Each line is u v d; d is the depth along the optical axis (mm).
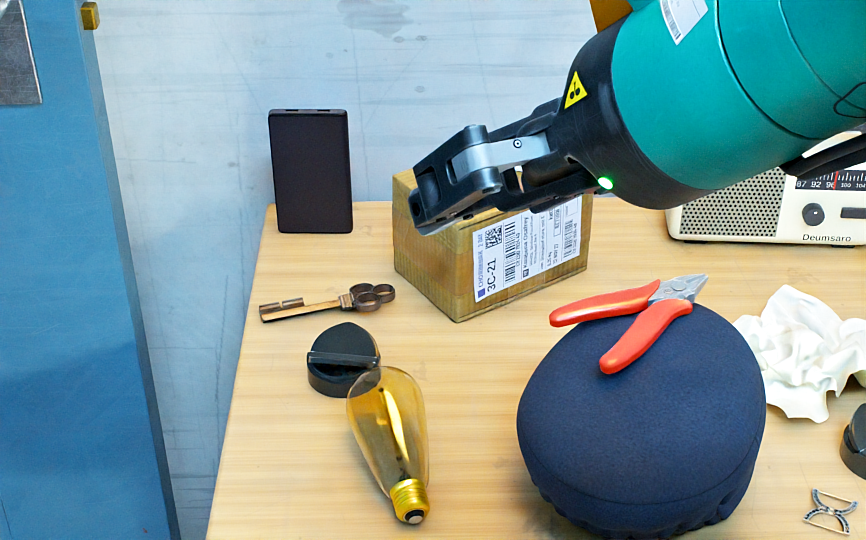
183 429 1502
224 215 1331
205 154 1288
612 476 833
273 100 1255
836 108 371
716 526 901
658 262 1201
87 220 1102
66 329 1170
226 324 1414
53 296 1148
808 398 1023
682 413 860
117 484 1285
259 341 1095
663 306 917
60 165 1070
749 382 883
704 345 906
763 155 404
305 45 1222
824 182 1171
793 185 1176
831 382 1006
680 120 405
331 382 1021
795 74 366
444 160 473
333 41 1220
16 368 1195
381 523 905
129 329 1172
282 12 1201
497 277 1113
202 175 1302
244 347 1088
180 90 1246
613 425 860
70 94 1032
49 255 1122
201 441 1514
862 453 935
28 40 999
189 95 1249
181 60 1227
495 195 501
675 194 442
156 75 1236
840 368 1014
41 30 999
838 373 1015
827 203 1184
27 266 1128
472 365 1064
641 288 938
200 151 1286
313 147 1191
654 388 878
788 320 1093
